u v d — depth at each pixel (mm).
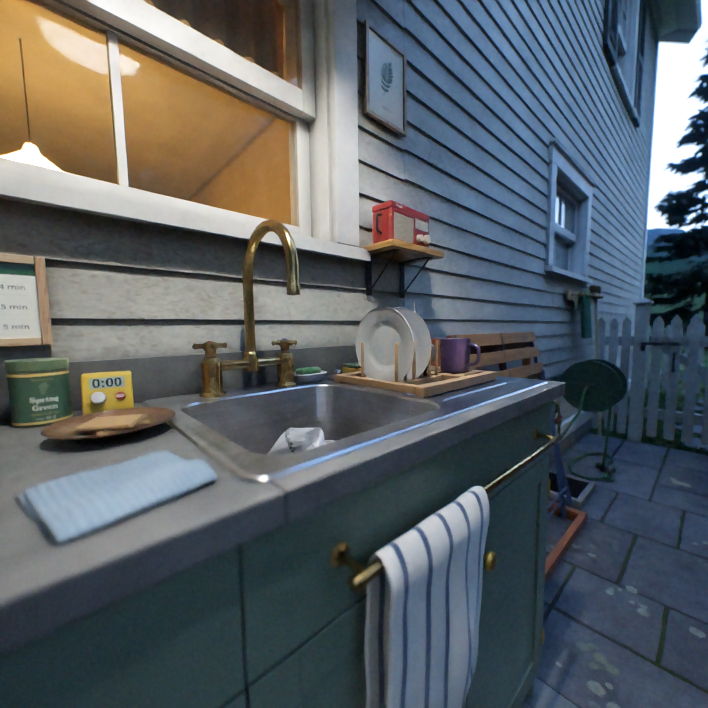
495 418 565
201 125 2429
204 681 277
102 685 229
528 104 1887
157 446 406
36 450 399
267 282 871
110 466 331
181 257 723
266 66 1118
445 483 519
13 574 193
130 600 238
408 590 355
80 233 609
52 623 189
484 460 606
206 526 244
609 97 3109
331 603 370
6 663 196
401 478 443
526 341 1735
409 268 1262
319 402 833
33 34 1671
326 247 925
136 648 242
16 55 1795
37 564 202
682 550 1531
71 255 599
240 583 300
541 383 796
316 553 351
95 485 287
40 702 207
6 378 538
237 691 298
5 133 2491
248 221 916
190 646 268
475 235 1584
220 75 829
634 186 4199
